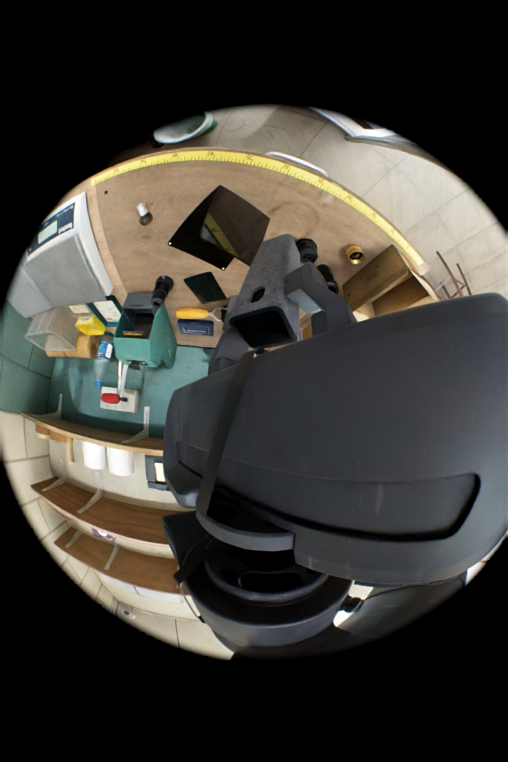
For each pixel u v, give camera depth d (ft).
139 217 0.407
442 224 1.081
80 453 1.260
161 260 0.774
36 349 0.686
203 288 1.106
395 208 1.402
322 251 0.803
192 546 0.205
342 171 1.019
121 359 1.051
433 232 1.443
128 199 0.256
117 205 0.249
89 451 1.012
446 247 1.581
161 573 0.962
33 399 0.667
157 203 0.372
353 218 0.531
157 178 0.222
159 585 0.708
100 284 0.654
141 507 1.467
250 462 0.173
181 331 1.653
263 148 0.721
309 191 0.423
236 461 0.200
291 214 0.571
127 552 1.041
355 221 0.546
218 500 0.187
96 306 0.957
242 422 0.192
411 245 0.561
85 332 1.158
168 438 0.361
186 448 0.313
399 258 0.596
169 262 0.811
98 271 0.556
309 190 0.417
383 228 0.530
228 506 0.173
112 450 1.146
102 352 1.389
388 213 1.593
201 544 0.209
